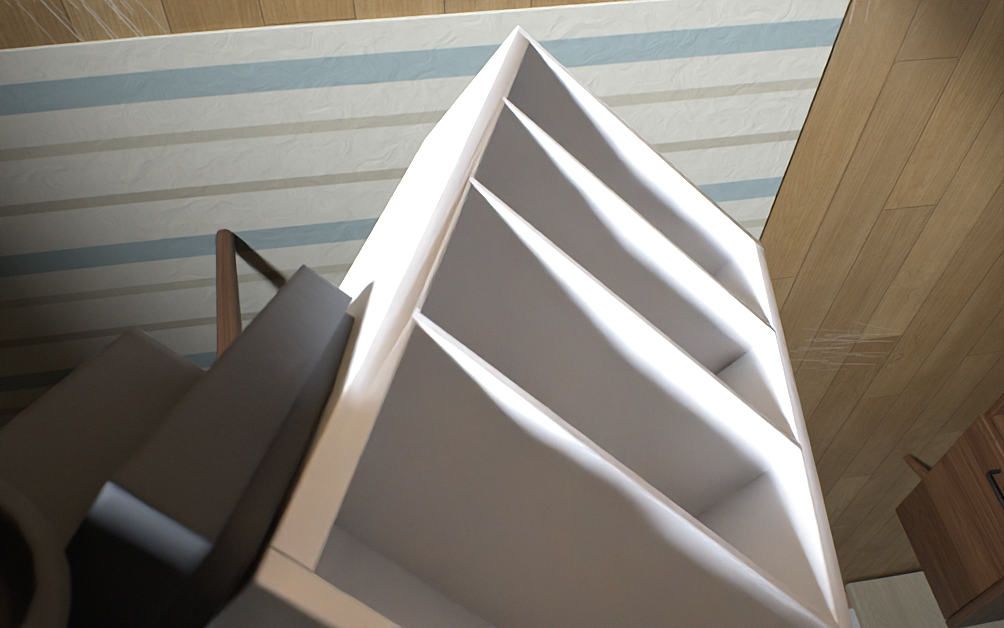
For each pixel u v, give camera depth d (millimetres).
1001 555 1778
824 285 1520
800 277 1488
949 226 1443
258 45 942
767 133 1186
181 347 1340
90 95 955
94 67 928
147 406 54
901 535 2736
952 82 1176
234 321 1070
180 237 1152
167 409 55
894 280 1546
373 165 1109
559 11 974
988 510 1807
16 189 1040
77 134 993
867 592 3020
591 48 1022
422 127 1072
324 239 1202
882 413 1984
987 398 2020
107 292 1213
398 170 1123
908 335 1714
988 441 1784
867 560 2887
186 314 1280
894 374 1838
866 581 3046
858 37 1085
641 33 1017
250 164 1073
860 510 2481
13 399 1372
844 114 1190
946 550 1976
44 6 867
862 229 1408
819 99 1159
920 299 1613
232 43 935
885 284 1551
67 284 1186
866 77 1142
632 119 1122
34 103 949
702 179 1238
